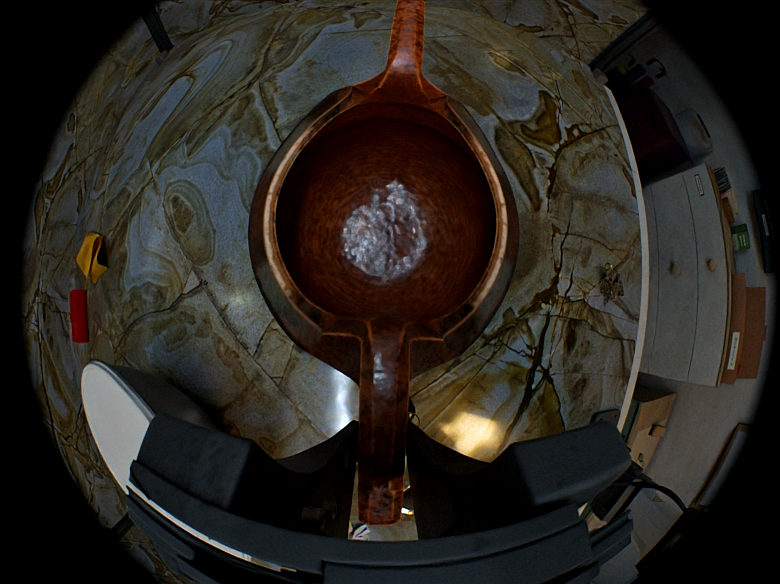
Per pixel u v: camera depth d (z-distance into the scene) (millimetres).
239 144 277
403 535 279
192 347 264
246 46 278
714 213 308
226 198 274
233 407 267
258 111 280
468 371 295
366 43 298
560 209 314
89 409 102
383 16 304
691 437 401
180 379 260
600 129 335
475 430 293
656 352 607
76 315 188
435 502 62
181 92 264
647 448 609
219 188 273
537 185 312
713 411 298
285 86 284
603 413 303
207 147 272
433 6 316
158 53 208
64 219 143
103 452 98
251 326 273
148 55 159
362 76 295
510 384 299
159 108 258
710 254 364
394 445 114
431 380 290
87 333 224
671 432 576
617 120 345
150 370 253
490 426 295
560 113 325
